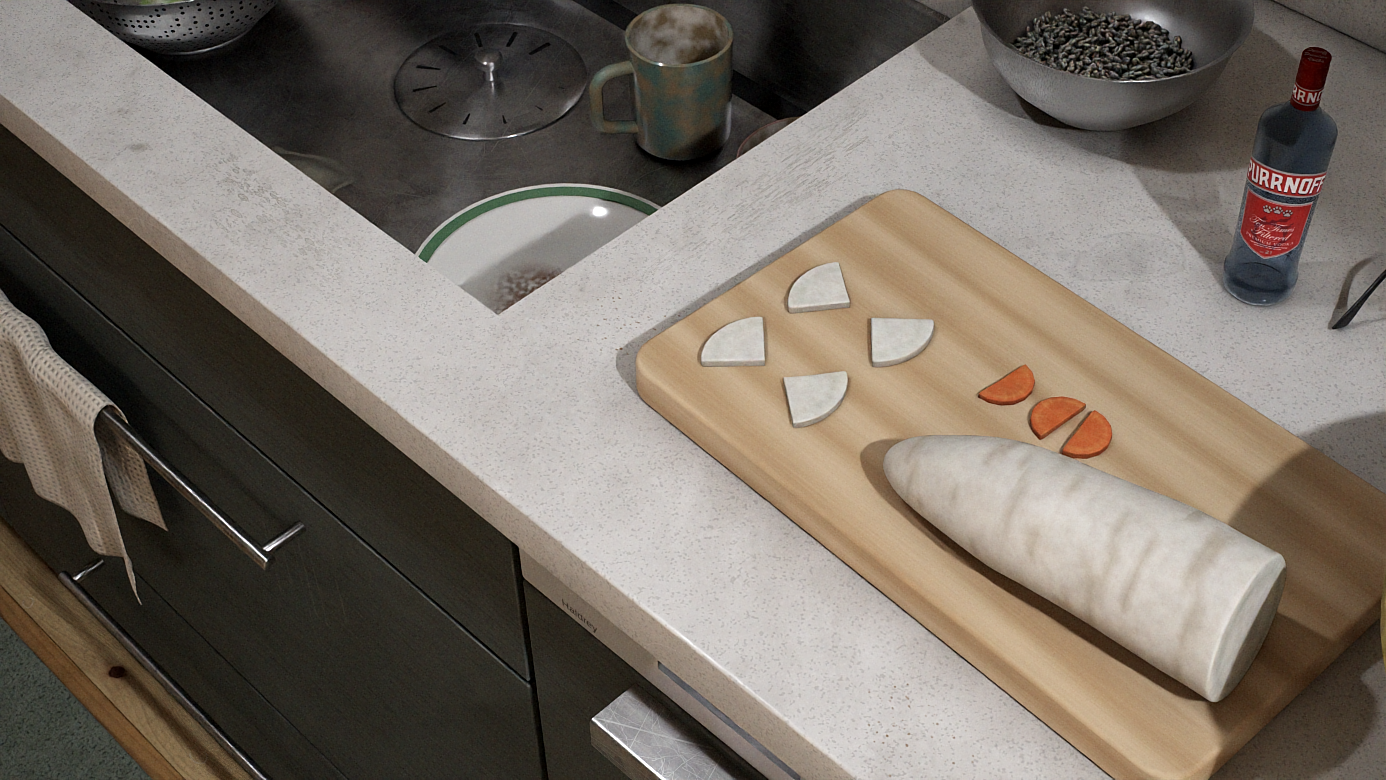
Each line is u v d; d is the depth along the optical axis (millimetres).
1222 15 1160
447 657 1230
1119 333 1002
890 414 964
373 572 1248
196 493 1319
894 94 1188
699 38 1444
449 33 1565
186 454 1415
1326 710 863
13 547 2055
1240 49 1215
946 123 1167
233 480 1364
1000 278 1033
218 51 1553
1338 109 1170
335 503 1230
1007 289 1027
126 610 1836
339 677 1431
